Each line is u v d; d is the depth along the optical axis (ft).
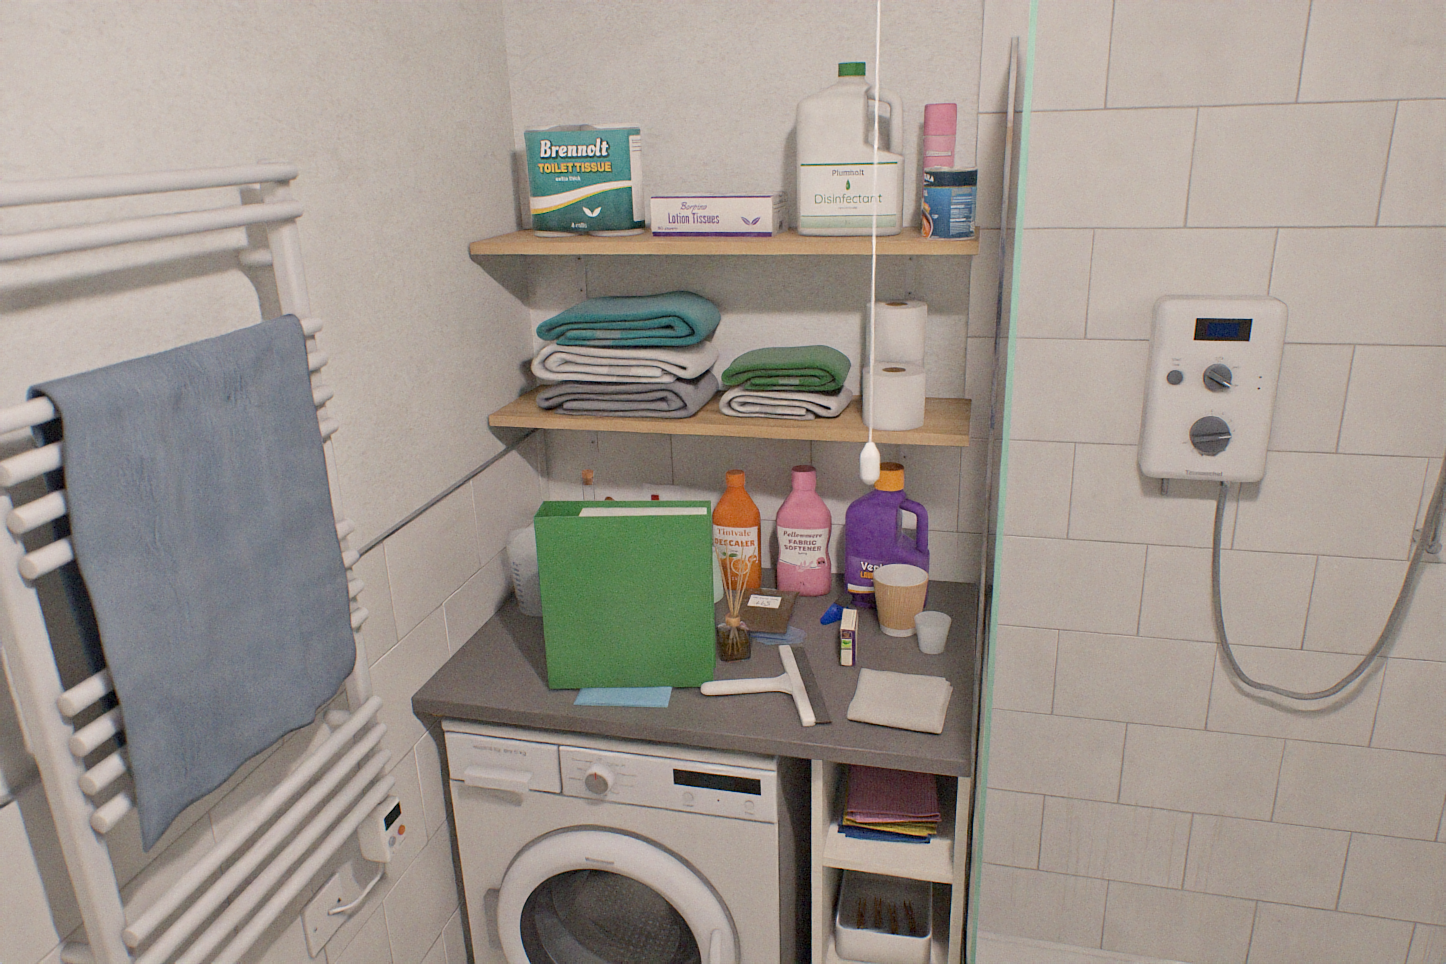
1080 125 5.895
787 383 6.129
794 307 6.684
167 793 3.530
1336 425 6.087
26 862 3.437
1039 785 7.350
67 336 3.530
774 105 6.302
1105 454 6.470
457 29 5.978
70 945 3.599
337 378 5.032
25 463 2.998
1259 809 7.004
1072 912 7.631
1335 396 6.037
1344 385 6.006
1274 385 5.818
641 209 6.255
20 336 3.358
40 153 3.394
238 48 4.256
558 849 5.808
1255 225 5.844
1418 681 6.460
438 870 6.203
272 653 4.028
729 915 5.863
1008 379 3.861
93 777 3.304
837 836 5.779
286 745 4.738
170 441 3.500
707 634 5.651
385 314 5.409
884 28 6.012
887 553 6.460
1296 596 6.471
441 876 6.244
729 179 6.516
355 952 5.379
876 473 3.792
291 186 4.625
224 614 3.803
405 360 5.621
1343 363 5.969
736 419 6.255
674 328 6.166
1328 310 5.896
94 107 3.588
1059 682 7.052
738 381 6.216
